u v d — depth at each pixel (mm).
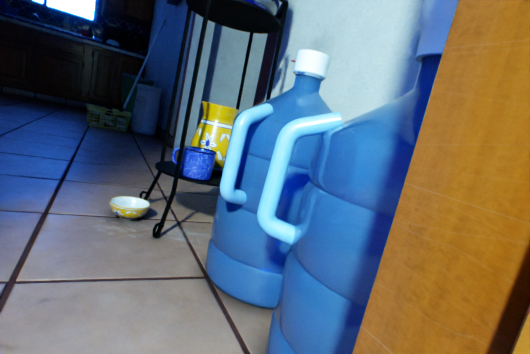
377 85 729
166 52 3217
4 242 644
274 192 423
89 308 510
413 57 651
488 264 135
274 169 419
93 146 1857
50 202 904
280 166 417
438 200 158
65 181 1110
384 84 711
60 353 415
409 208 172
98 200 999
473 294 139
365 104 756
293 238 432
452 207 151
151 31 4462
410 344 163
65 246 682
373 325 184
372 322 185
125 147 2066
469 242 143
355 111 783
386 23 724
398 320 170
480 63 147
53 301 508
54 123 2412
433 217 159
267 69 1220
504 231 131
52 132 2012
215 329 528
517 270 126
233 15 897
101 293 554
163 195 1216
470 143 147
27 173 1106
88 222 826
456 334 144
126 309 527
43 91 4182
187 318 539
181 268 701
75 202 940
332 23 898
